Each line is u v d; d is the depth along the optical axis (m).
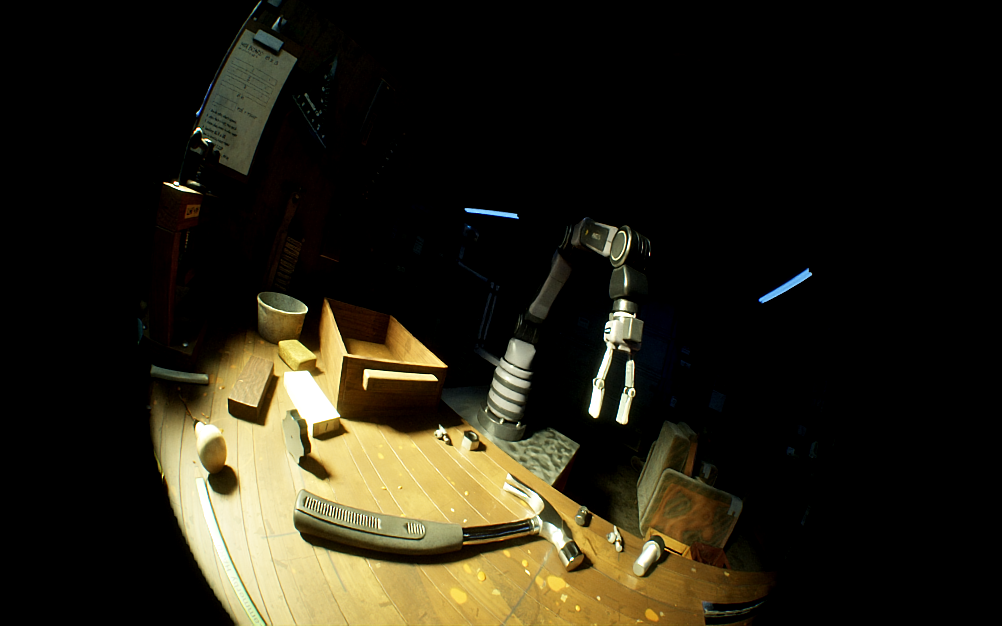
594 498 1.723
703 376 2.530
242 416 0.156
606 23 0.865
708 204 1.497
